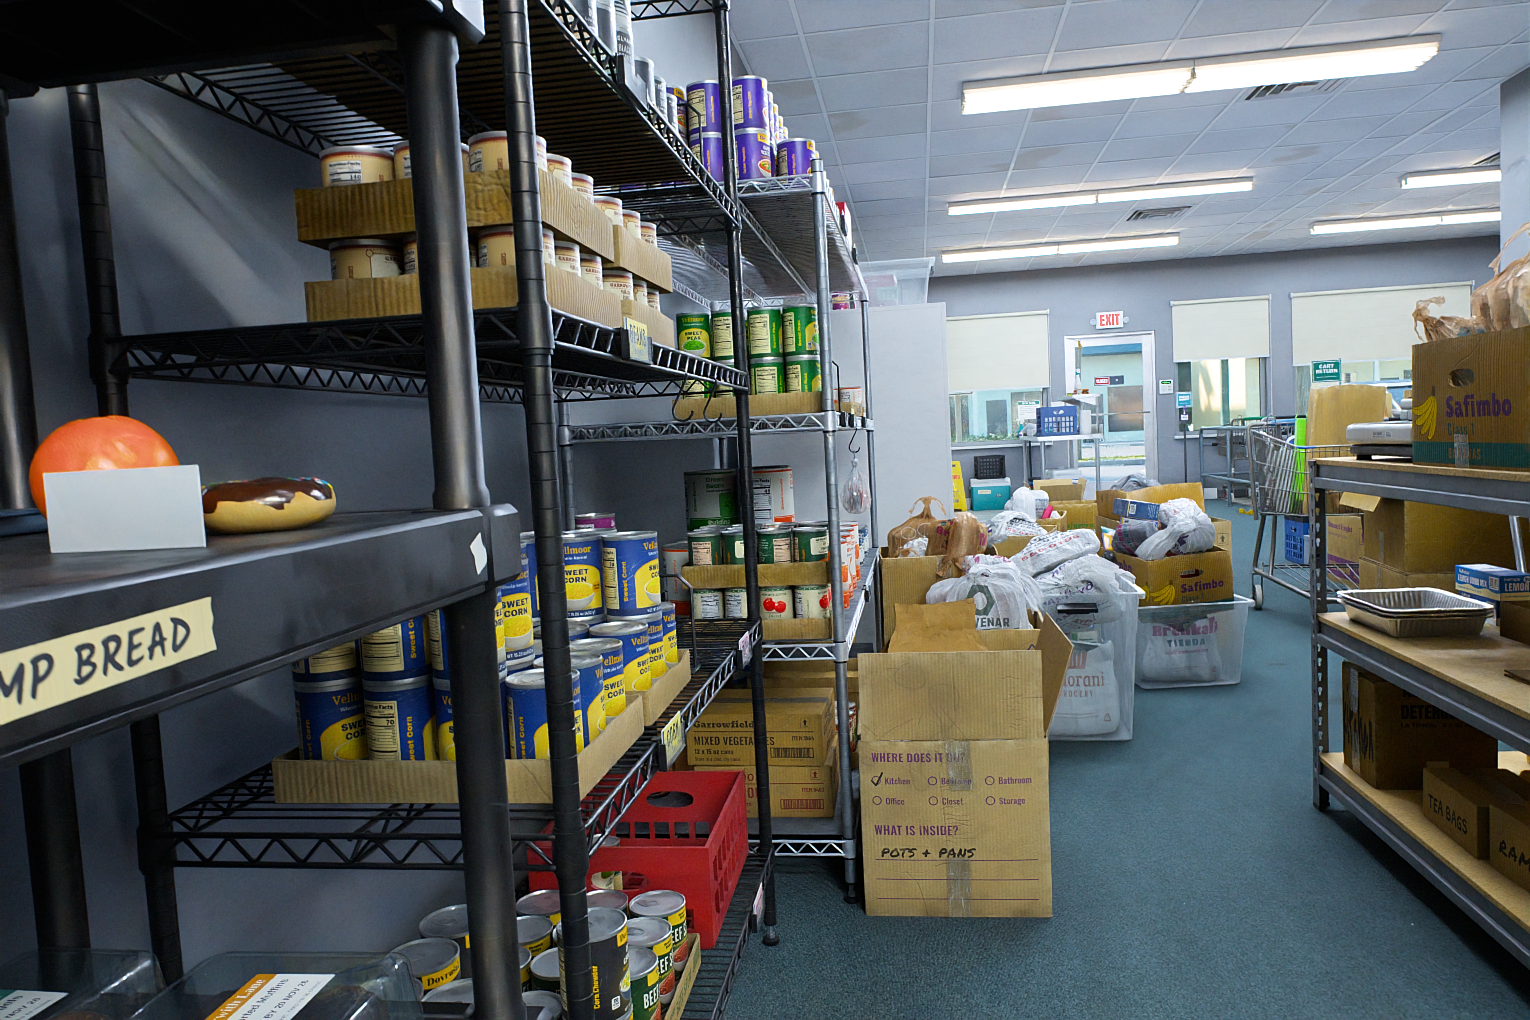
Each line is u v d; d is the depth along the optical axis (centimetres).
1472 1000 174.9
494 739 80.8
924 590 337.4
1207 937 200.7
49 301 96.8
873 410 422.5
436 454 78.8
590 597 139.7
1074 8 473.6
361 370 145.6
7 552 59.3
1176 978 186.6
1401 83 609.3
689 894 164.5
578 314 106.8
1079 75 556.1
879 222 930.9
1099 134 684.3
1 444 84.2
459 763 80.6
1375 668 224.4
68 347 98.8
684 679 148.5
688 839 202.9
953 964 195.6
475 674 79.7
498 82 122.6
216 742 116.9
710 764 238.8
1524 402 170.0
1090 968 191.6
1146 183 833.7
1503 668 197.1
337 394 144.2
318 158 137.6
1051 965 193.3
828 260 317.9
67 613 39.0
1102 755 313.1
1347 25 512.5
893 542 364.5
